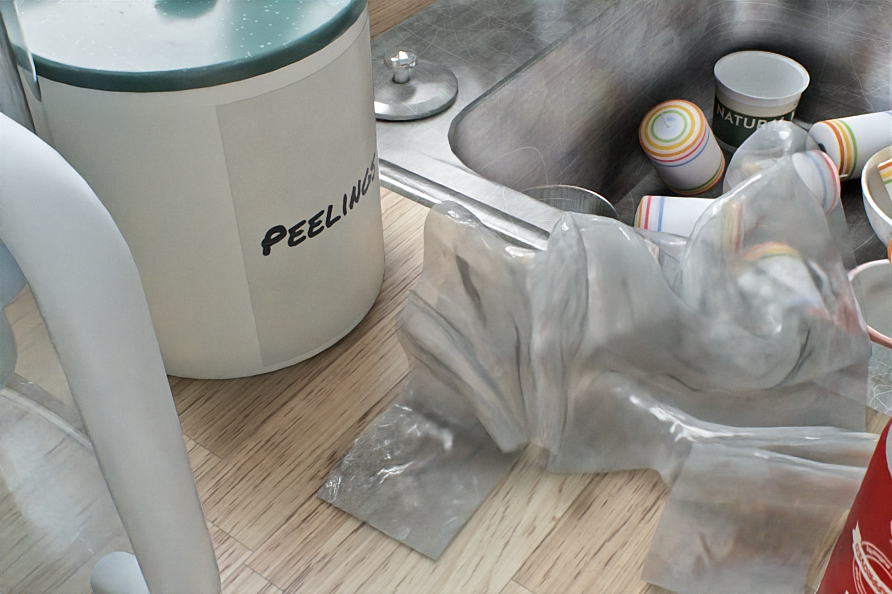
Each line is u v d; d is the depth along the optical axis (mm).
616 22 734
